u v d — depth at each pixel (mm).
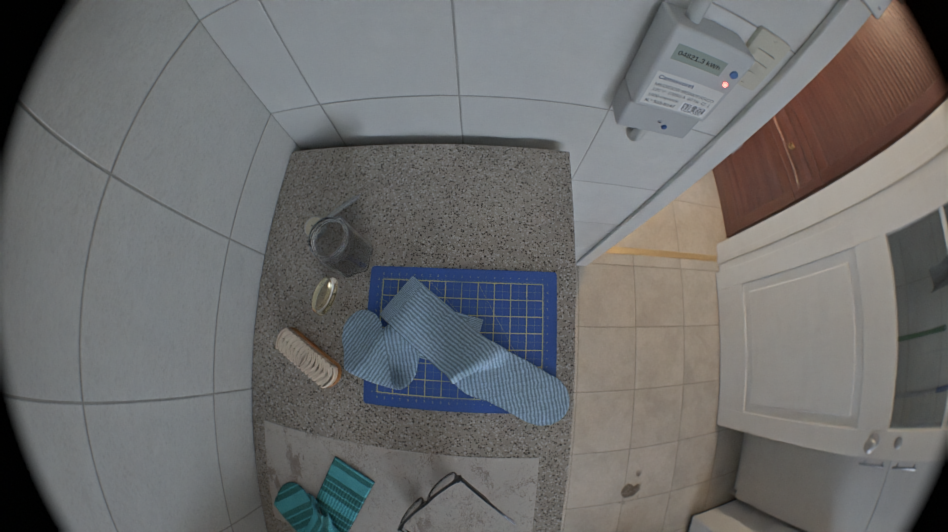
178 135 243
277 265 481
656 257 1436
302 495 384
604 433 1250
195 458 259
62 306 82
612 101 416
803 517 525
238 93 341
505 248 494
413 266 485
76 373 90
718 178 1519
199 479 252
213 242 350
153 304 232
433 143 577
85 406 92
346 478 401
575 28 301
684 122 374
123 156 158
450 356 443
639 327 1359
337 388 440
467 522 394
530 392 439
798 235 851
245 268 433
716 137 441
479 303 471
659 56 265
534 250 494
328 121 491
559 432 432
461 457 421
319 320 463
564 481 413
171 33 160
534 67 377
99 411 113
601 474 1203
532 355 455
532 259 490
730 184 1390
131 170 176
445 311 460
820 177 731
